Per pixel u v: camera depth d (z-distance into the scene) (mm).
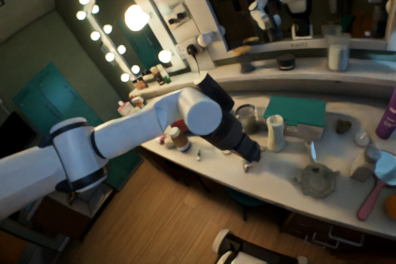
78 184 190
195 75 747
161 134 259
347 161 254
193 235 1004
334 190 233
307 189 274
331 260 441
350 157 254
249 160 340
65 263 1161
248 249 638
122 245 1159
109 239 1269
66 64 1325
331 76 292
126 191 1738
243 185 377
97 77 1692
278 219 810
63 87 1102
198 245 928
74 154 190
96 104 1760
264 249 602
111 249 1160
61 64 1275
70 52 1320
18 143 957
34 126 1147
